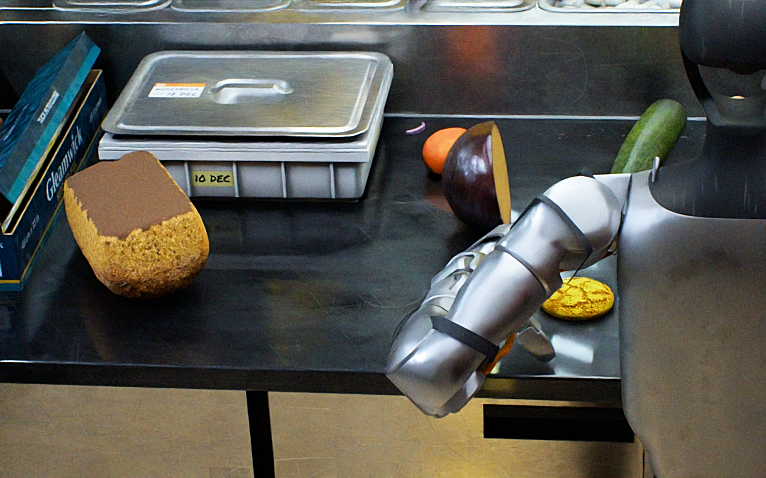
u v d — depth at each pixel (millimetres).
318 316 1899
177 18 2343
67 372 1844
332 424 2047
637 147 2116
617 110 2313
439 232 2057
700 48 1446
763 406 1590
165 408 2065
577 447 2020
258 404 2113
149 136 2138
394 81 2332
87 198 1942
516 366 1793
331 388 1813
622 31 2260
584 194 1554
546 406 1998
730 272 1524
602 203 1553
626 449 2013
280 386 1819
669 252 1526
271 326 1884
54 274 2007
